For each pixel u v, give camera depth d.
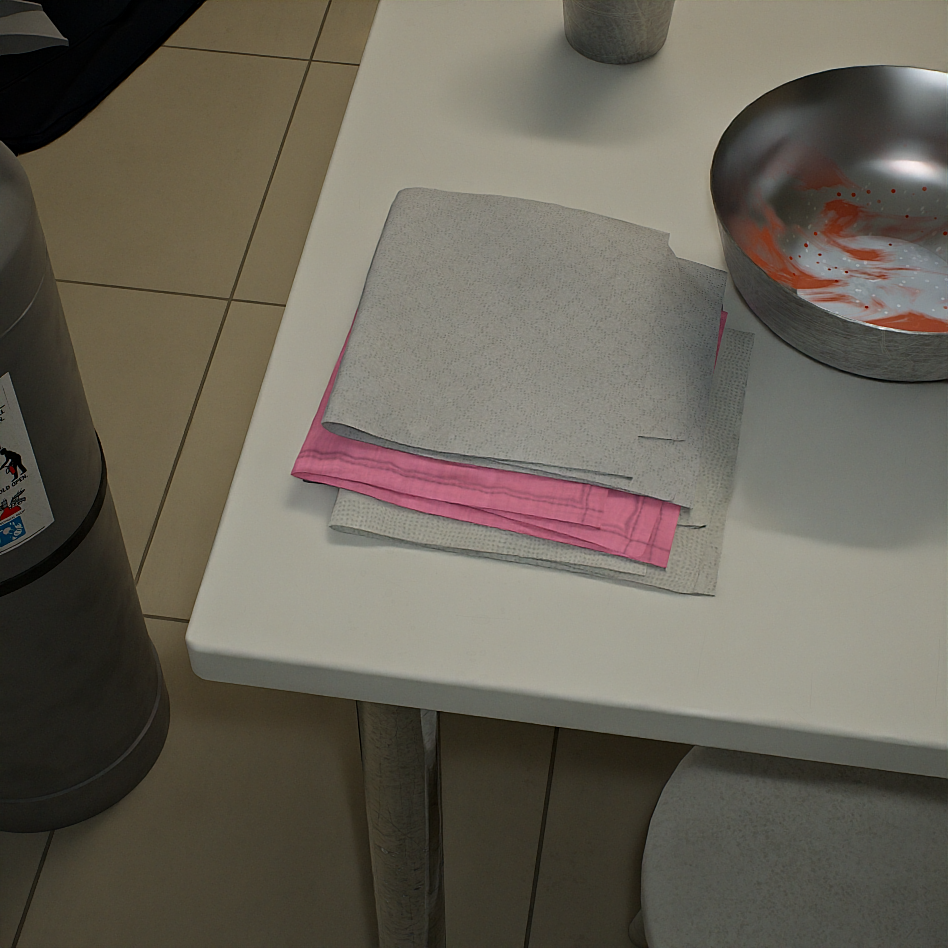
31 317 1.086
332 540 0.726
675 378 0.765
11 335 1.072
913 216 0.829
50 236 1.905
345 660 0.690
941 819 0.972
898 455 0.755
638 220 0.847
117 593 1.333
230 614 0.703
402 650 0.693
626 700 0.679
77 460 1.204
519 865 1.441
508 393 0.754
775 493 0.742
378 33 0.937
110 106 2.041
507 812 1.471
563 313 0.783
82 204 1.937
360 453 0.735
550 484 0.730
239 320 1.827
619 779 1.491
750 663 0.689
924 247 0.825
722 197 0.782
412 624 0.700
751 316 0.807
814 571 0.717
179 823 1.465
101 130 2.015
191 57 2.098
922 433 0.763
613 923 1.409
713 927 0.930
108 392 1.764
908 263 0.818
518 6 0.952
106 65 2.065
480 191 0.859
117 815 1.469
